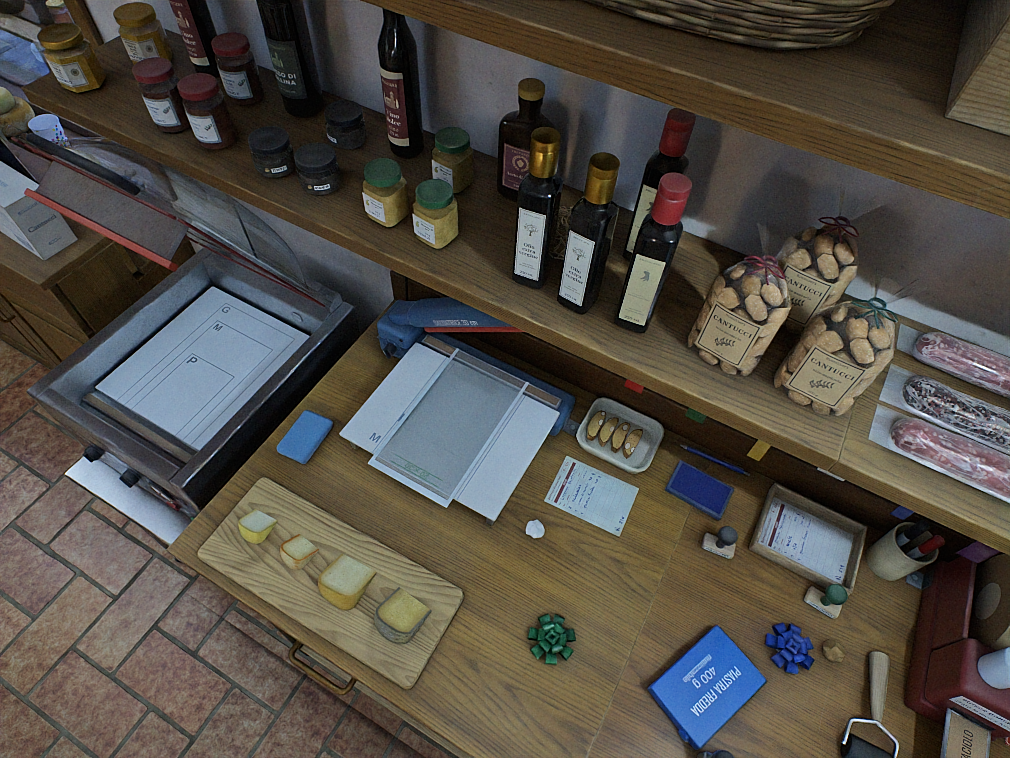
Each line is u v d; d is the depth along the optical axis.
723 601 1.075
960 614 0.963
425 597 1.041
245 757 1.681
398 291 1.397
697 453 1.230
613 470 1.209
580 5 0.513
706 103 0.469
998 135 0.431
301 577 1.052
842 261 0.721
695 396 0.759
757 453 0.892
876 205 0.763
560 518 1.149
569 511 1.156
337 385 1.294
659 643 1.032
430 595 1.043
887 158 0.434
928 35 0.507
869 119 0.436
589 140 0.900
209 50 1.060
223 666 1.804
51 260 1.512
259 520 1.093
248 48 0.999
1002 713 0.865
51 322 1.733
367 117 1.052
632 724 0.964
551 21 0.496
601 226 0.697
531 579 1.083
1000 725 0.888
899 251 0.790
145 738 1.697
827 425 0.742
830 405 0.726
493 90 0.921
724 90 0.456
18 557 1.956
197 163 0.967
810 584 1.098
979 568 1.023
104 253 1.582
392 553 1.081
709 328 0.742
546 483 1.187
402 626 0.985
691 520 1.157
